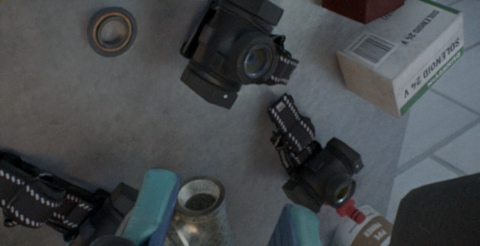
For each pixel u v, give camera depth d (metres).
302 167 0.524
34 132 0.333
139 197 0.160
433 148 1.006
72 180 0.371
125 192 0.366
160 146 0.408
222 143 0.453
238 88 0.350
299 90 0.483
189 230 0.427
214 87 0.338
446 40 0.462
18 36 0.296
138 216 0.150
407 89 0.463
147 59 0.359
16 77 0.307
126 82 0.358
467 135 1.032
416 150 1.001
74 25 0.313
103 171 0.385
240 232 0.542
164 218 0.153
